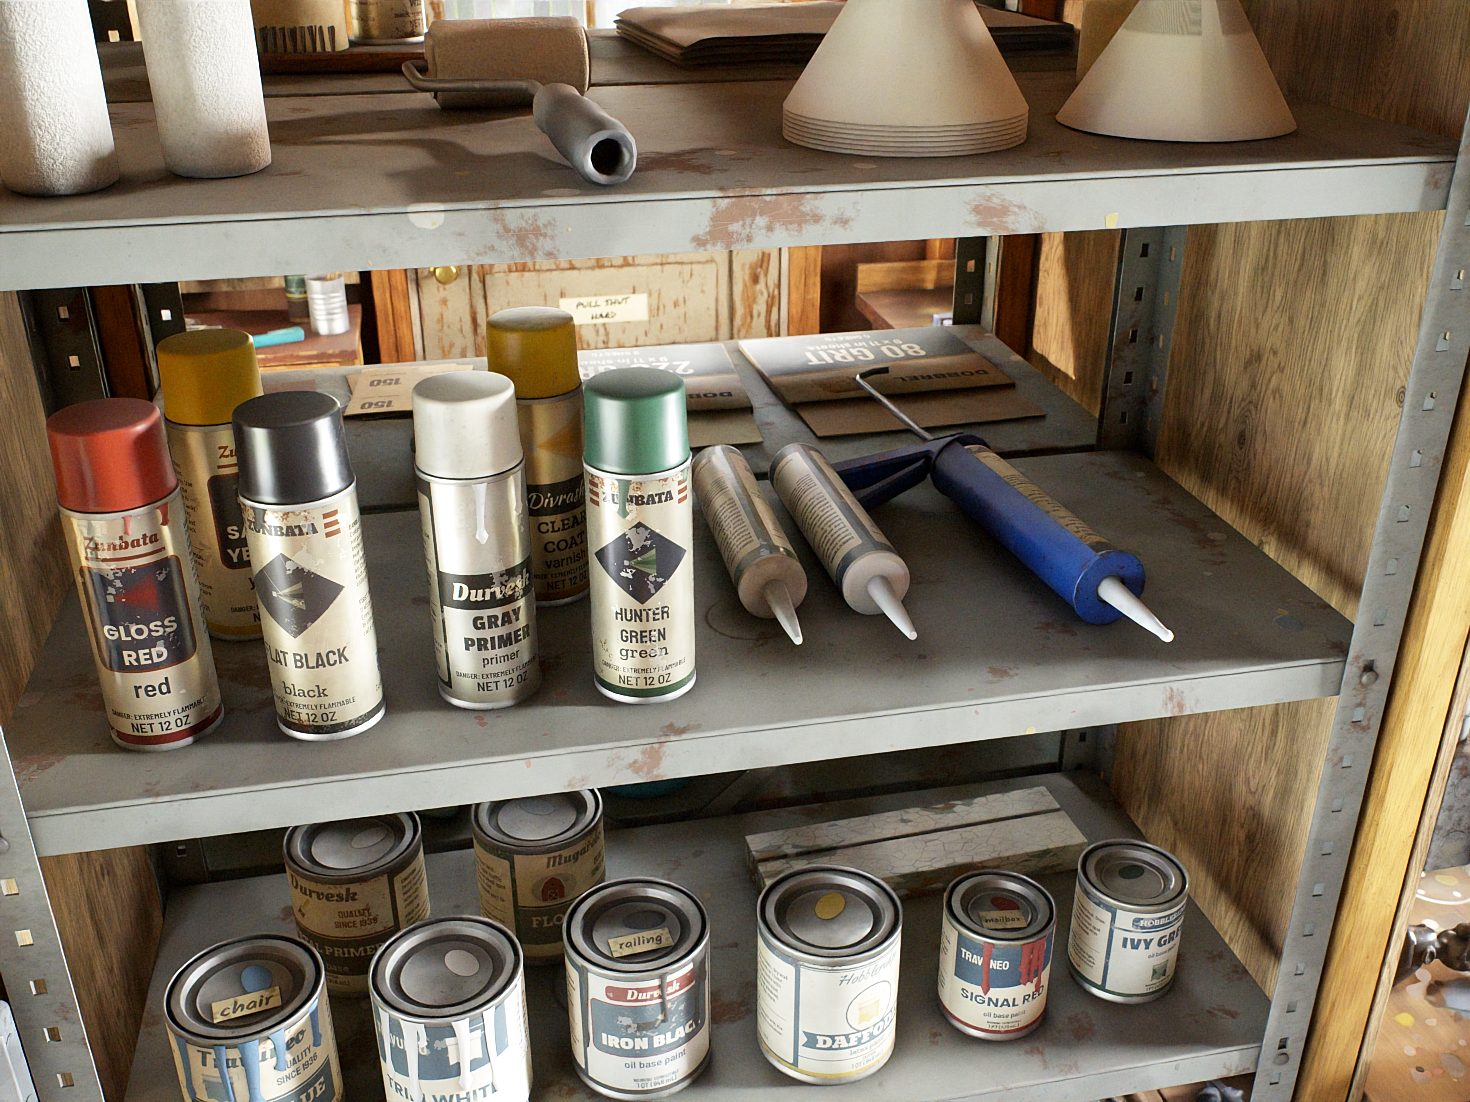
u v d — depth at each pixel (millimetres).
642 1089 1061
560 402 963
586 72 962
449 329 3180
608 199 723
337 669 853
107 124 733
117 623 822
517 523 862
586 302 3224
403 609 1023
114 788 828
